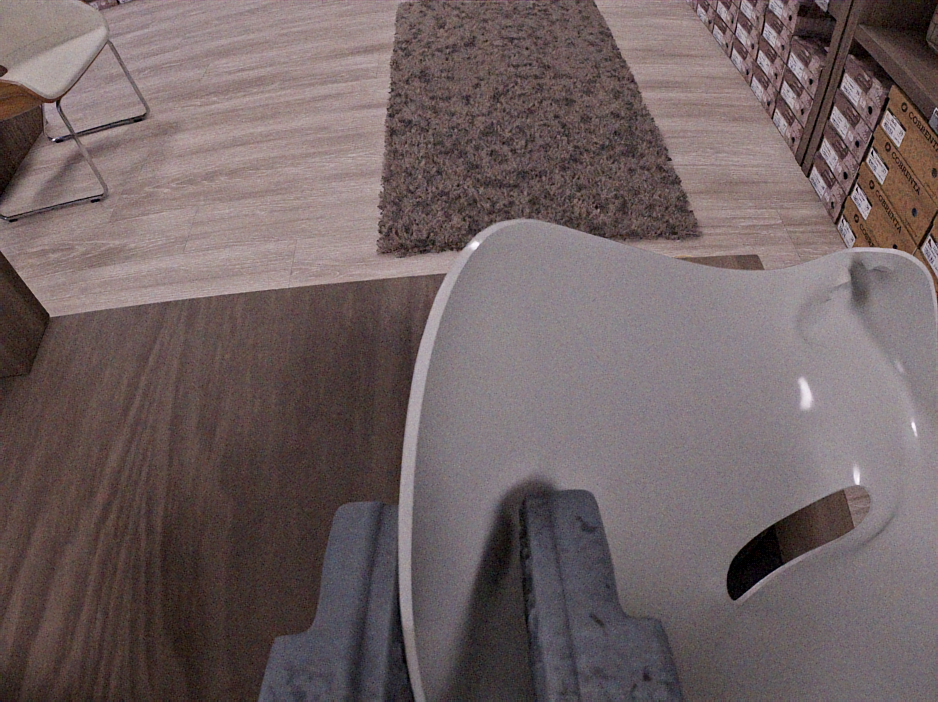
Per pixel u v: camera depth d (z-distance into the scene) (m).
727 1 1.949
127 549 0.222
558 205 1.587
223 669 0.196
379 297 0.289
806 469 0.123
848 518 0.214
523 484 0.100
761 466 0.126
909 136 1.134
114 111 2.121
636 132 1.768
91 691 0.188
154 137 1.961
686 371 0.121
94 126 2.075
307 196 1.692
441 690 0.079
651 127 1.779
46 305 1.534
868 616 0.136
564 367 0.103
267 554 0.221
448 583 0.084
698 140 1.763
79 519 0.229
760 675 0.130
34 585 0.211
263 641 0.202
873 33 1.201
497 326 0.090
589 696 0.058
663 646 0.063
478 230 1.563
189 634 0.203
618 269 0.105
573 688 0.060
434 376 0.076
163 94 2.141
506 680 0.094
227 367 0.271
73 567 0.217
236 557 0.221
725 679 0.126
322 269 1.529
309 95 2.007
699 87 1.938
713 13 2.101
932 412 0.120
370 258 1.540
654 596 0.120
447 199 1.635
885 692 0.133
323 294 0.292
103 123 2.077
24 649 0.196
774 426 0.125
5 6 1.593
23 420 0.259
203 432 0.252
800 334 0.126
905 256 0.113
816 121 1.548
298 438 0.249
